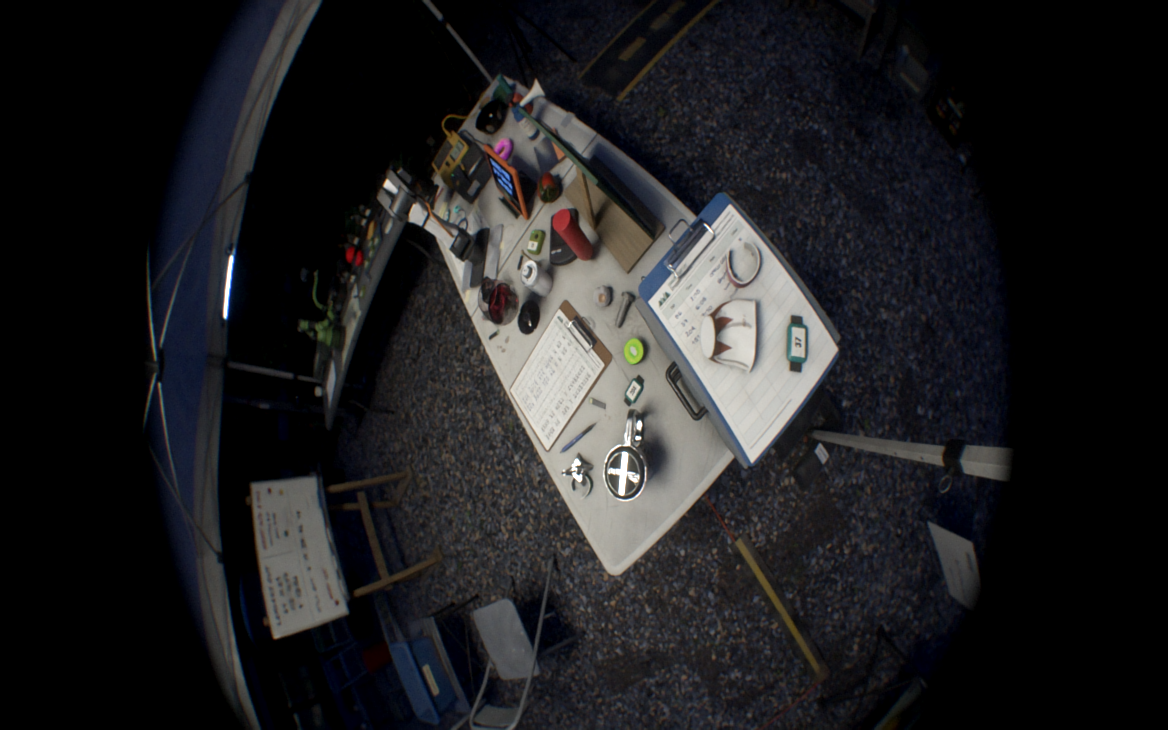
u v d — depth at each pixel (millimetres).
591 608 1465
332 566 1278
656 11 1706
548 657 1528
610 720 1286
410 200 737
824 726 676
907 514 723
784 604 1002
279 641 2244
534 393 893
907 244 832
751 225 413
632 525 724
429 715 1100
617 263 826
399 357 2539
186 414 583
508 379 951
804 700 805
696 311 442
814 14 1081
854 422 971
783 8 1213
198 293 690
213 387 972
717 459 651
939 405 673
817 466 984
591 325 841
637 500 727
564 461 831
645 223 728
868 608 748
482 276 1038
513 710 906
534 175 1013
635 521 722
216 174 561
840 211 1064
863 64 909
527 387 906
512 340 962
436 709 1066
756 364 392
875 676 590
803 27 1142
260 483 1070
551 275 922
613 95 1776
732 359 397
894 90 787
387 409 2584
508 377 952
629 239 803
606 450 780
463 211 1180
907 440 789
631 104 1718
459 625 1889
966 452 153
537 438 875
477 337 2049
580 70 1960
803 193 1181
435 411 2197
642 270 791
